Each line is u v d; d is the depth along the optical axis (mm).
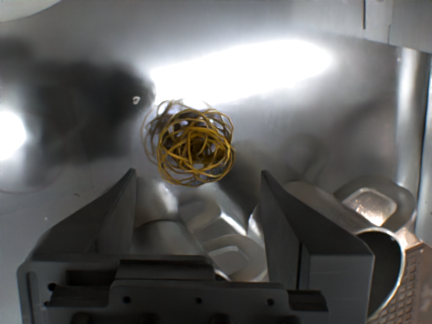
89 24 244
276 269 181
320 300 129
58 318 128
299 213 168
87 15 242
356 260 140
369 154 354
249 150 312
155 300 125
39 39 238
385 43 322
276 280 182
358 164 354
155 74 268
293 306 127
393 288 297
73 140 264
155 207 300
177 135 287
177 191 302
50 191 270
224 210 322
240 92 293
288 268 163
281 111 310
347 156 347
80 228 156
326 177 347
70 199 276
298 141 324
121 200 184
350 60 316
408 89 345
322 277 142
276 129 314
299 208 172
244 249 298
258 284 125
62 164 267
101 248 155
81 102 258
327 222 161
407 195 297
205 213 317
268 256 196
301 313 125
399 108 349
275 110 308
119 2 246
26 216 270
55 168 266
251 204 329
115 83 261
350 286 143
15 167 257
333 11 297
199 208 314
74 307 127
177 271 133
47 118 254
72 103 256
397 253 292
